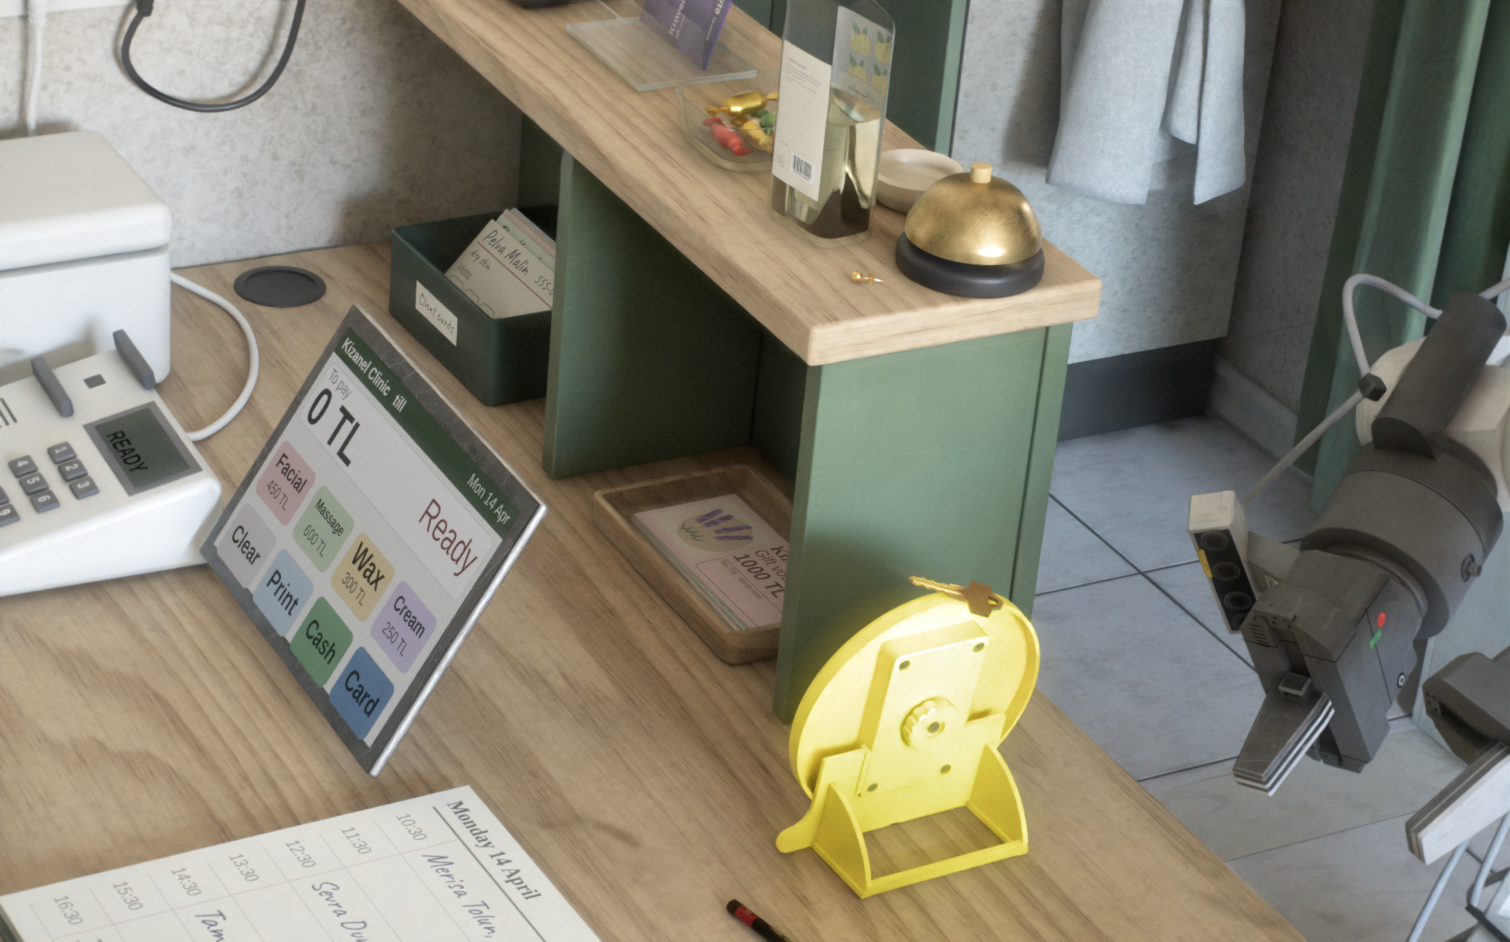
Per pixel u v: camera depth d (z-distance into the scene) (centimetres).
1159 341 389.9
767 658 199.5
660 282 212.8
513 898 174.9
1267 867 319.3
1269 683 183.2
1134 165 353.2
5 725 186.5
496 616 200.9
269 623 192.1
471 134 244.5
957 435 189.7
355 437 192.4
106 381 209.9
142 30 228.6
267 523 195.6
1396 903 316.1
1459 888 319.1
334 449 193.4
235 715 189.3
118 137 231.3
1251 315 394.6
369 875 175.6
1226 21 349.0
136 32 228.4
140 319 218.1
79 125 229.5
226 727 188.2
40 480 201.0
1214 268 388.9
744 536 209.2
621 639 199.9
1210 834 323.3
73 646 194.0
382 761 181.2
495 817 181.1
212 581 201.5
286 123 237.0
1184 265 386.5
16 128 227.4
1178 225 383.3
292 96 236.2
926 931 177.5
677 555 206.5
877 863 182.4
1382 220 328.2
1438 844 158.0
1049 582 362.0
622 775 187.6
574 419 214.4
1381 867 321.0
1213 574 188.7
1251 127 382.0
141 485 199.8
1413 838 157.6
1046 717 196.6
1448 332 186.6
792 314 182.4
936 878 181.7
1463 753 163.6
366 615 185.8
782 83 188.2
